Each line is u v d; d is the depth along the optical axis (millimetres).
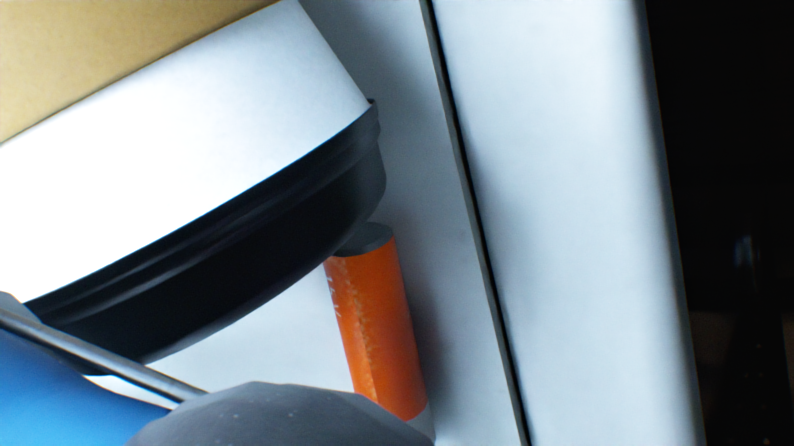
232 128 133
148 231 130
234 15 136
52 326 140
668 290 188
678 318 191
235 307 136
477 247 192
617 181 177
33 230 134
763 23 1029
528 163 180
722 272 604
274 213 135
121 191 130
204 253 132
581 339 194
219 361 220
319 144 140
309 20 154
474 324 198
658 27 440
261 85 137
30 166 131
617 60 168
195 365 223
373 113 153
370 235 186
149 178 130
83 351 101
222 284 135
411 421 198
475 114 179
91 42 127
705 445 213
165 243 130
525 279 191
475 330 199
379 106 183
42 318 139
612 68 169
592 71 169
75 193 130
